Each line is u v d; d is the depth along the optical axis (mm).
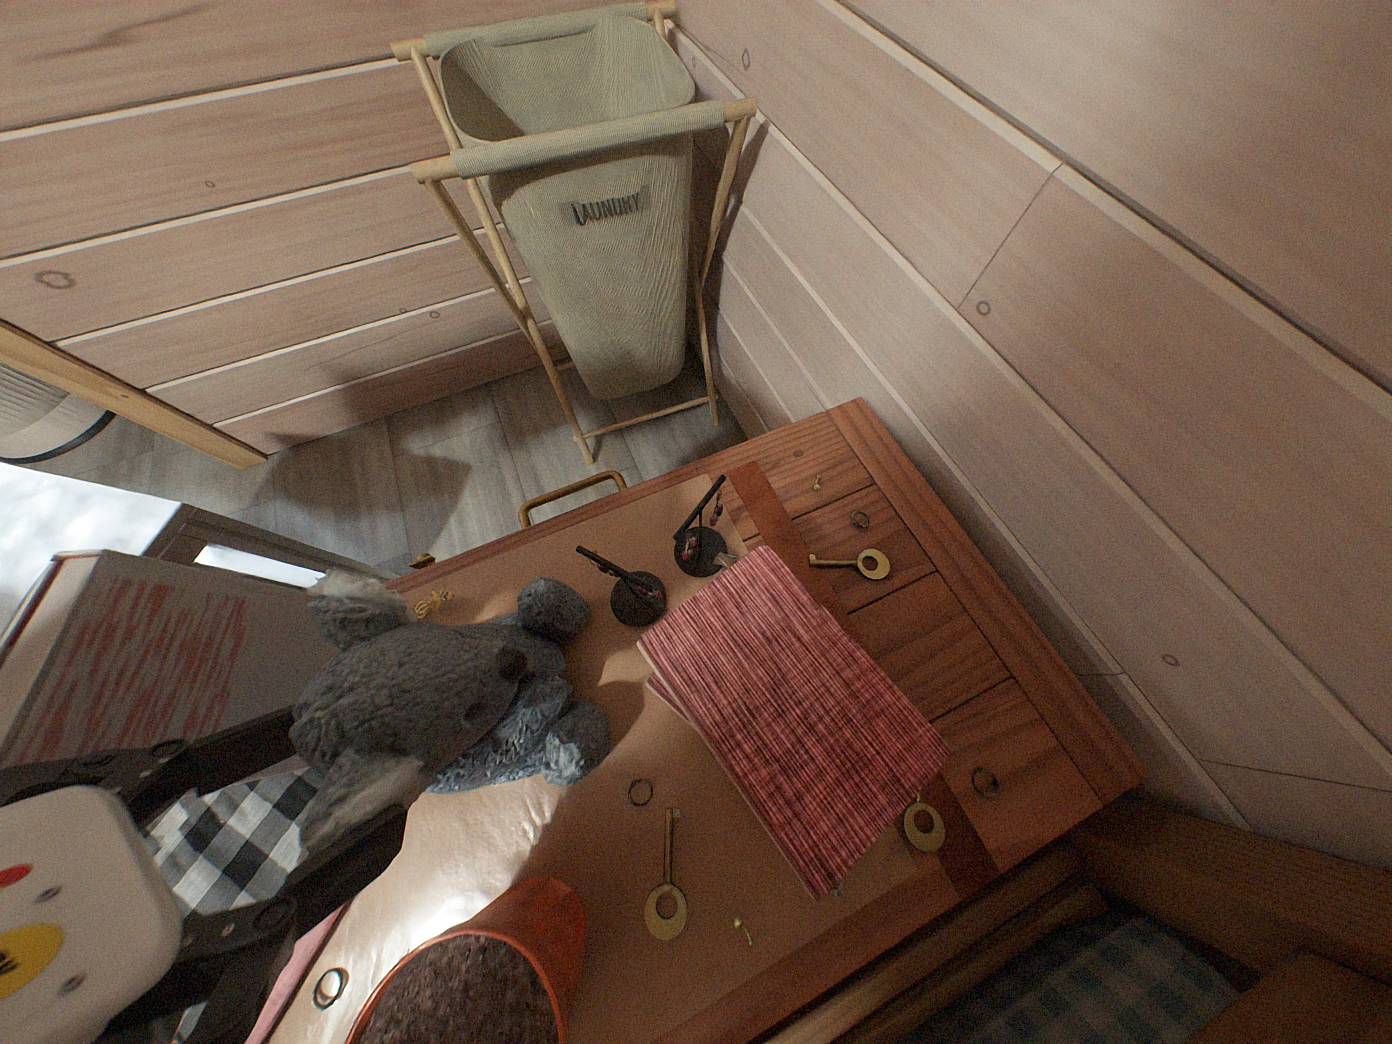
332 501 985
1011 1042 314
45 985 105
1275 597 256
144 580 216
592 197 509
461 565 402
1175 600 307
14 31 456
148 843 309
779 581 296
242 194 633
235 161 602
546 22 550
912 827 313
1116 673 374
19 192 547
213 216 641
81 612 192
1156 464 285
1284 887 258
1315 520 229
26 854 125
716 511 360
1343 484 215
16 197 550
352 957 287
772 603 289
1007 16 265
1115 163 246
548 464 1025
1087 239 272
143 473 1016
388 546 940
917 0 308
